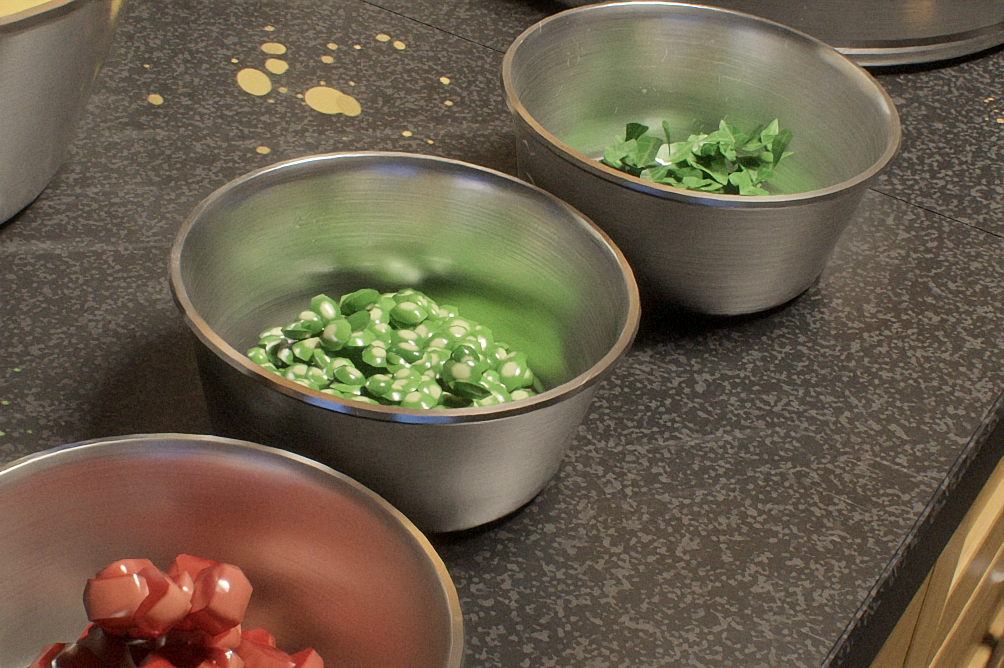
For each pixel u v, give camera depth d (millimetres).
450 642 355
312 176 468
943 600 655
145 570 367
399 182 475
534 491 441
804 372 497
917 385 498
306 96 567
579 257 462
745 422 479
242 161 539
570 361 464
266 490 390
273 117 558
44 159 494
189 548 396
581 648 416
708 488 459
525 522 443
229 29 592
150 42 581
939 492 469
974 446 486
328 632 393
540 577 431
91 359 469
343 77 579
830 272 532
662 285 497
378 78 580
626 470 461
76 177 525
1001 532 727
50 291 487
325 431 410
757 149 554
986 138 595
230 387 419
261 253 467
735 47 549
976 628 821
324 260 477
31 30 447
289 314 477
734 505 456
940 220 557
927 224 555
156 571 365
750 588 436
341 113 564
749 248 489
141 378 466
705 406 482
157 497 391
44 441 445
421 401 437
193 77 569
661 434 472
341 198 473
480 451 415
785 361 500
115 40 580
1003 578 839
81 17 460
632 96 553
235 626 366
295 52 586
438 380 445
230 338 464
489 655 411
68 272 493
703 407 482
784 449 473
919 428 485
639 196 480
